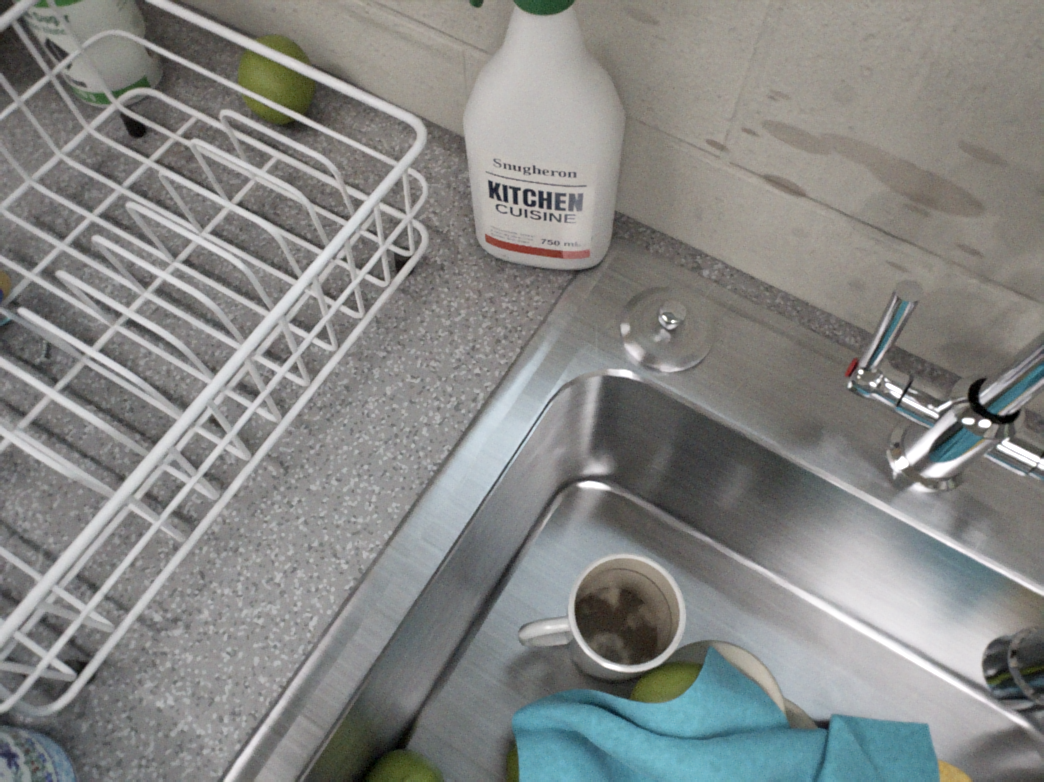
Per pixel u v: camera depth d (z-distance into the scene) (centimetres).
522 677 63.0
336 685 46.3
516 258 58.3
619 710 57.8
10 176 62.8
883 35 40.1
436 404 54.5
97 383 55.0
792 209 52.4
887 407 54.6
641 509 69.2
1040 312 48.2
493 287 58.7
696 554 67.5
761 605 65.7
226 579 49.2
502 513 56.4
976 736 61.5
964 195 44.7
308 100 63.1
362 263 59.6
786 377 55.5
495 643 64.1
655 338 55.8
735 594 66.0
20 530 50.4
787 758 56.1
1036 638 25.3
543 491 65.0
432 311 57.8
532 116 46.4
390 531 50.6
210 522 48.4
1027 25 36.2
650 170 56.7
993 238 45.9
